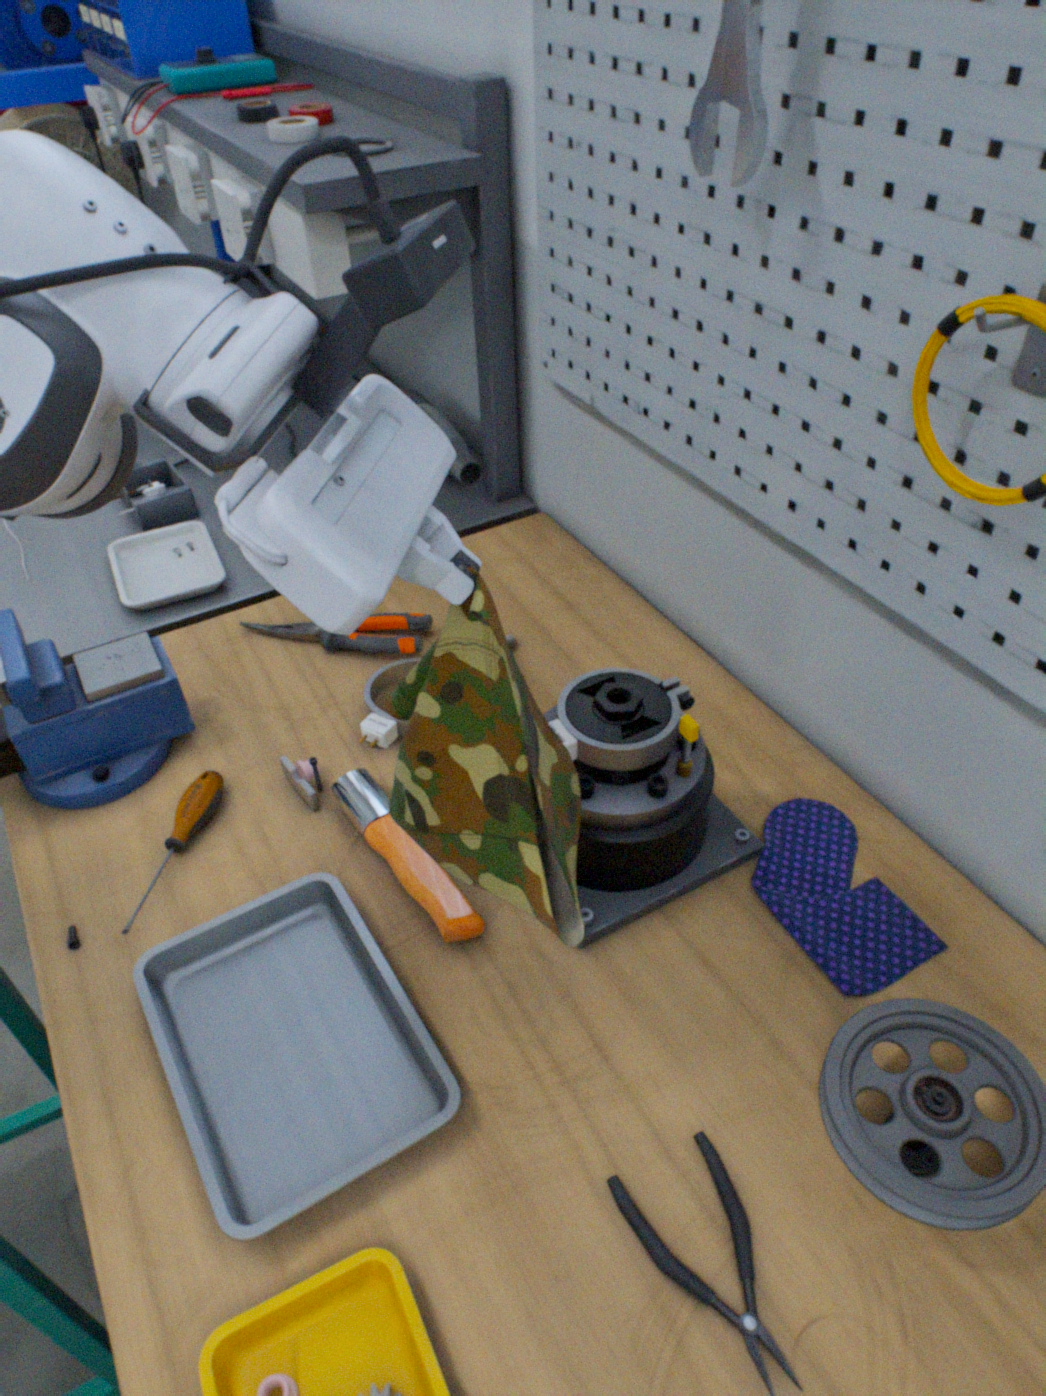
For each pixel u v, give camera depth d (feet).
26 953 5.925
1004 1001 2.476
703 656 3.574
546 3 2.947
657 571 3.727
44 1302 3.177
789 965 2.574
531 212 3.603
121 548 4.184
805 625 3.044
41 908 2.778
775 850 2.851
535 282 3.760
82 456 1.545
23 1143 5.031
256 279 1.623
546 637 3.685
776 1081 2.332
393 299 1.335
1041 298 1.888
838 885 2.760
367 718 3.250
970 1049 2.167
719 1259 2.038
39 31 6.596
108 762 3.126
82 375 1.460
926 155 2.007
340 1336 1.940
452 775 2.087
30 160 1.422
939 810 2.801
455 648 1.917
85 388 1.473
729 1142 2.224
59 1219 4.740
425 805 2.178
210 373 1.406
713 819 2.907
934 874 2.790
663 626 3.719
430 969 2.594
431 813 2.177
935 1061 2.359
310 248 3.490
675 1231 2.082
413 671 2.111
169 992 2.553
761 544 3.095
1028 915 2.634
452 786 2.103
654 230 2.883
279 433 5.073
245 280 6.987
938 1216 1.928
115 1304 2.000
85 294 1.453
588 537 4.131
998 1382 1.857
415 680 2.100
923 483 2.327
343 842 2.939
